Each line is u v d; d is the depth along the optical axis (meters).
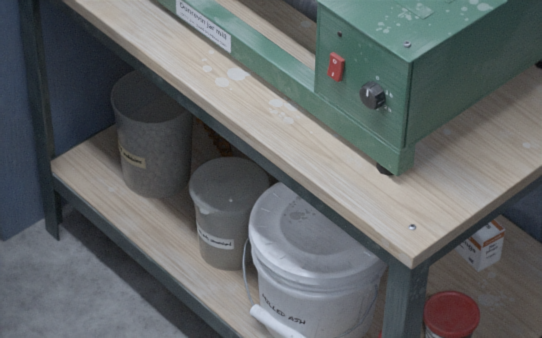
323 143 1.981
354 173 1.944
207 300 2.369
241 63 2.088
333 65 1.895
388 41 1.809
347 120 1.940
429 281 2.403
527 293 2.388
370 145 1.928
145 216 2.491
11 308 2.557
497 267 2.425
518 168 1.955
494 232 2.382
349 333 2.281
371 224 1.882
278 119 2.011
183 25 2.143
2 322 2.536
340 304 2.216
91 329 2.529
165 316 2.551
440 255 1.916
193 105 2.087
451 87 1.888
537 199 2.448
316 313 2.225
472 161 1.962
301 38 2.127
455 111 1.928
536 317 2.354
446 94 1.889
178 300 2.576
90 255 2.644
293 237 2.209
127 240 2.456
